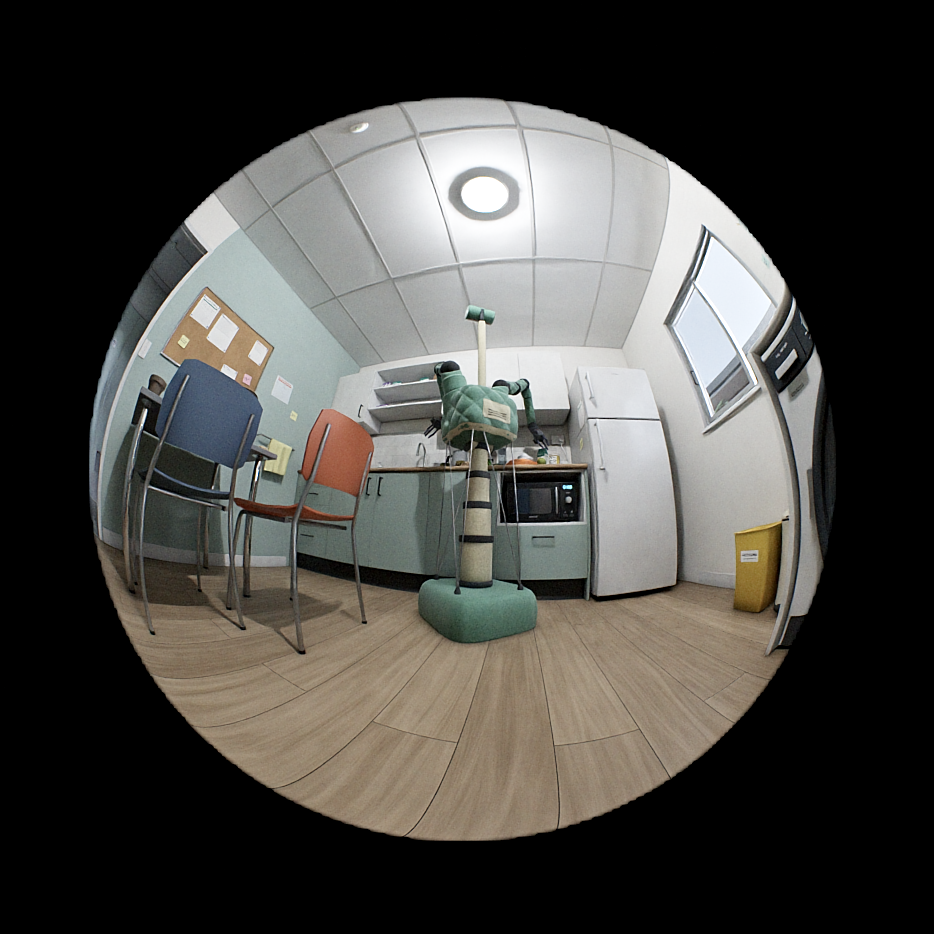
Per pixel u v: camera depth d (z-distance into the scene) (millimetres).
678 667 359
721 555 923
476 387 1193
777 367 221
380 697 405
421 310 2119
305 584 1336
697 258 679
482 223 1217
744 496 775
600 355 2363
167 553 686
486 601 879
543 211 1045
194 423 437
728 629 394
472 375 2200
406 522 1686
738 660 202
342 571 1762
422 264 1600
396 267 1611
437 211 1117
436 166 730
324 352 2270
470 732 306
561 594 1426
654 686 328
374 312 2104
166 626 225
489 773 182
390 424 2626
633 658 510
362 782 124
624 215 858
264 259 1159
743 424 766
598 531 1348
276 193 568
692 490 1326
